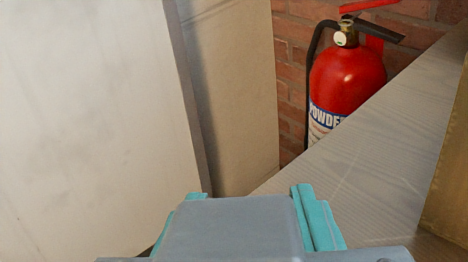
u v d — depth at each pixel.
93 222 0.785
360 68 0.621
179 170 0.861
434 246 0.246
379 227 0.272
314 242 0.124
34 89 0.613
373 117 0.374
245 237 0.079
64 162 0.694
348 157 0.339
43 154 0.665
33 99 0.618
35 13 0.569
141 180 0.811
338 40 0.633
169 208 0.892
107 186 0.768
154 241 0.910
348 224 0.282
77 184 0.727
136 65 0.699
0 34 0.553
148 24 0.680
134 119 0.742
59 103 0.646
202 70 0.869
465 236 0.233
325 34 0.810
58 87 0.634
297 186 0.174
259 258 0.070
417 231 0.259
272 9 0.913
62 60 0.620
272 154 1.147
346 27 0.622
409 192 0.289
